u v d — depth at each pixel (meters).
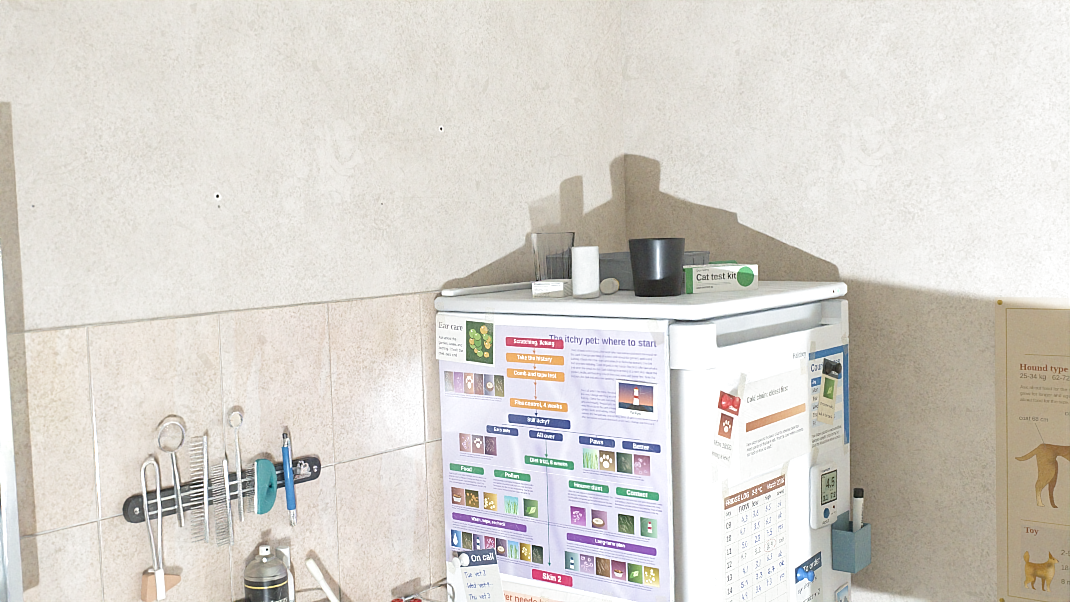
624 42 2.439
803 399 1.946
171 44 1.625
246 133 1.725
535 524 1.911
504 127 2.167
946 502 2.099
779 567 1.896
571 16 2.313
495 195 2.153
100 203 1.549
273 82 1.761
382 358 1.935
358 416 1.897
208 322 1.674
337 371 1.861
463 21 2.075
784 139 2.236
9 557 1.341
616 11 2.428
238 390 1.717
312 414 1.824
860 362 2.178
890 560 2.172
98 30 1.541
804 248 2.228
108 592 1.564
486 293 2.060
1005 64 1.979
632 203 2.458
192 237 1.659
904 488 2.145
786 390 1.899
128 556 1.585
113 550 1.568
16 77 1.458
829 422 2.020
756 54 2.258
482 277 2.131
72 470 1.520
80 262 1.530
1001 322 2.015
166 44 1.619
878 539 2.183
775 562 1.885
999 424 2.030
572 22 2.315
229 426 1.685
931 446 2.108
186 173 1.649
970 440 2.064
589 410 1.826
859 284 2.167
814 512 1.962
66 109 1.510
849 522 2.085
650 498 1.769
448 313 1.995
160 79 1.613
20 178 1.465
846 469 2.083
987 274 2.024
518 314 1.904
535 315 1.882
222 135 1.693
